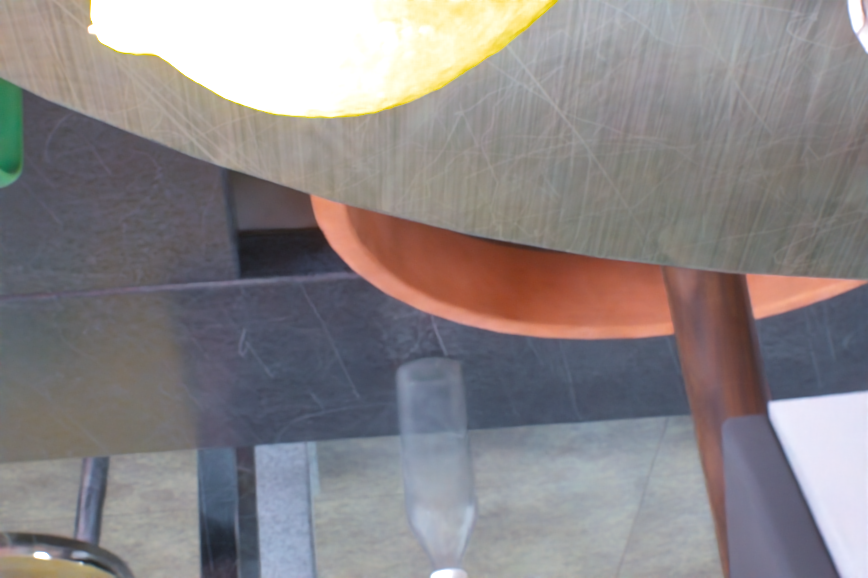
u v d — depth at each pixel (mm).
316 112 251
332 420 1800
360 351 1673
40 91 345
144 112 354
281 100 246
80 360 1643
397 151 373
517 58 349
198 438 1811
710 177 393
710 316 1166
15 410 1721
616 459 3109
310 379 1716
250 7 231
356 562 3441
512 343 1685
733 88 364
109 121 356
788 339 1726
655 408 1839
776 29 347
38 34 330
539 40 344
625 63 353
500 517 3300
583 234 410
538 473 3135
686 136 378
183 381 1697
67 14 325
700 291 1174
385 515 3245
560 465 3112
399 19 233
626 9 338
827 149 387
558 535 3405
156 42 247
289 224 1586
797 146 385
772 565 66
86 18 327
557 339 1686
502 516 3297
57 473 2966
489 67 350
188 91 349
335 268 1552
